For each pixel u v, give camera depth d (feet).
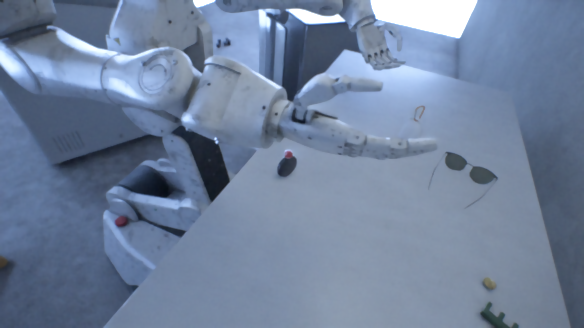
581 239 2.586
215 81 1.137
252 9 2.867
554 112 3.719
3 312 3.771
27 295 3.943
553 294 1.868
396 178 2.507
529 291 1.867
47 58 1.412
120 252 3.483
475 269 1.943
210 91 1.133
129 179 3.623
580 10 3.993
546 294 1.864
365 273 1.844
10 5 1.305
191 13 2.071
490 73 6.954
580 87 3.382
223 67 1.142
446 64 11.275
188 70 1.163
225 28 11.697
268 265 1.818
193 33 2.185
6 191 5.106
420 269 1.903
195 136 2.592
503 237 2.161
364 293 1.750
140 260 3.224
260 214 2.093
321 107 3.214
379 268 1.879
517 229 2.230
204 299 1.635
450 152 2.608
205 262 1.792
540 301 1.825
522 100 4.745
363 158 2.656
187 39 2.148
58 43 1.469
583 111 3.179
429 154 2.796
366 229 2.090
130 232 3.417
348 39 5.115
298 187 2.319
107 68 1.320
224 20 12.346
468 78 8.959
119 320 1.517
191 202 3.022
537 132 3.945
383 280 1.822
